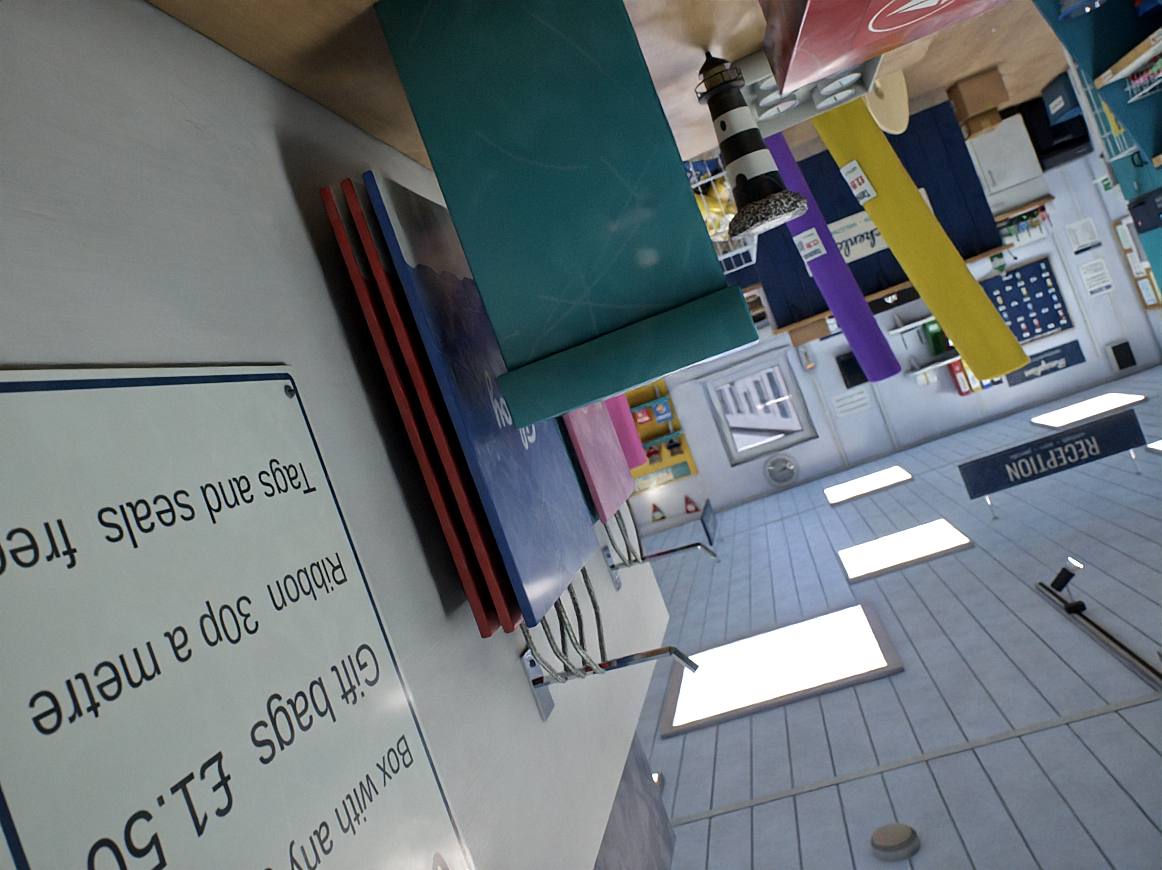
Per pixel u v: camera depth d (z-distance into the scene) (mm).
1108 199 7170
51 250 273
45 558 227
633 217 426
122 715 232
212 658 272
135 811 225
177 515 280
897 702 2884
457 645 451
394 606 402
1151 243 5756
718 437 7970
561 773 526
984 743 2433
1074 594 3232
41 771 205
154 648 251
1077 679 2604
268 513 328
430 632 428
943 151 5400
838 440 7755
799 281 5602
